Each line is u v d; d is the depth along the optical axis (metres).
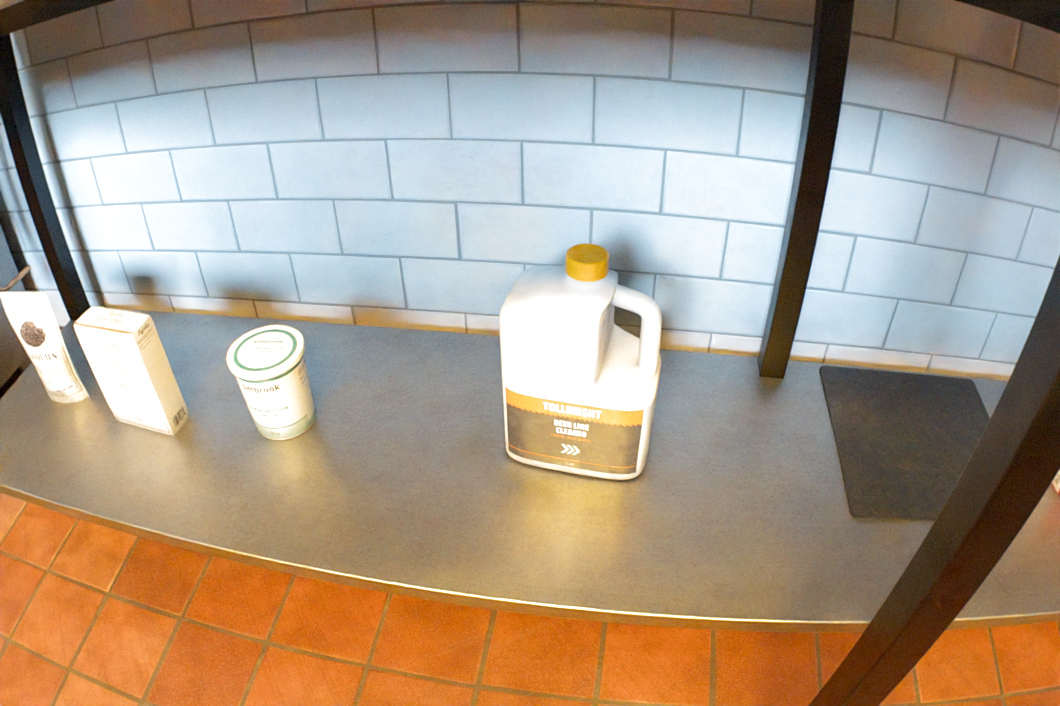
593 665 0.879
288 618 0.935
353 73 0.921
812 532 0.794
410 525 0.827
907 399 0.967
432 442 0.937
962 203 0.875
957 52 0.739
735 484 0.863
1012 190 0.839
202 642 0.893
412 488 0.874
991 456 0.318
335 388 1.027
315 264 1.144
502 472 0.893
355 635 0.917
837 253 0.975
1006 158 0.812
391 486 0.876
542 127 0.936
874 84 0.802
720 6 0.784
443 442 0.937
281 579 0.989
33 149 0.988
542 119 0.929
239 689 0.837
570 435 0.841
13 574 0.948
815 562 0.759
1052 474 0.294
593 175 0.970
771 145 0.892
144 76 0.953
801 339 1.081
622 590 0.748
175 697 0.816
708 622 0.717
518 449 0.885
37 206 1.035
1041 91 0.732
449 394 1.012
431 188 1.023
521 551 0.795
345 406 0.996
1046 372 0.268
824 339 1.073
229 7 0.869
